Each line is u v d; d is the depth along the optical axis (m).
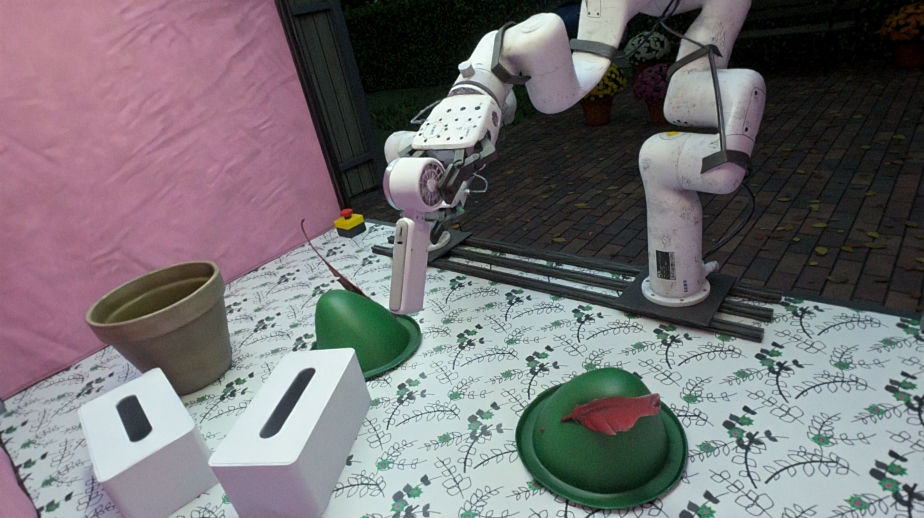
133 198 1.317
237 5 1.433
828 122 4.051
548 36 0.691
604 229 3.113
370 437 0.860
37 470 0.940
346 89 4.255
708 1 0.844
